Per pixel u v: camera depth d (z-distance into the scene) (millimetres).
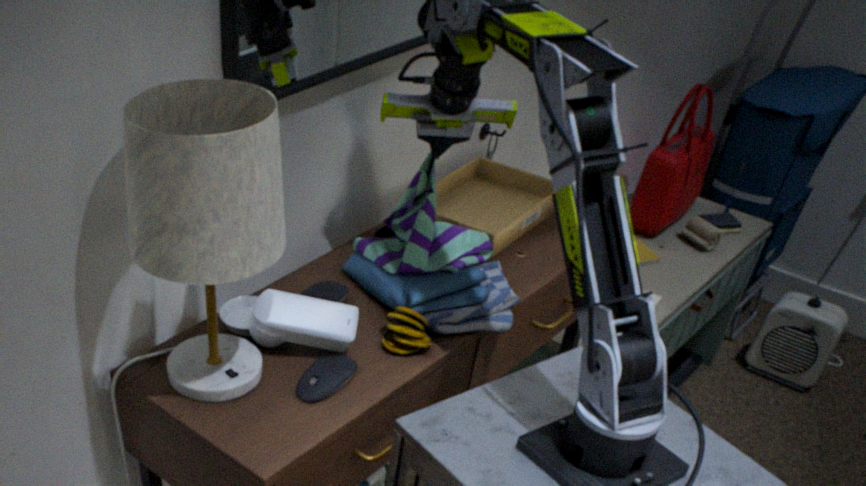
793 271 2595
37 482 1225
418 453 1041
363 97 1300
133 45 970
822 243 2493
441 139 1184
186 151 863
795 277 2586
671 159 1924
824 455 2155
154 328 1233
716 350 2397
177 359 1158
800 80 2187
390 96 1148
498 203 1496
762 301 2687
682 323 1970
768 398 2330
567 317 1357
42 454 1203
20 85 898
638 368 887
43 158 964
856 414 2269
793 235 2542
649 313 887
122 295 1156
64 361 1143
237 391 1118
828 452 2163
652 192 1983
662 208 1989
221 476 1088
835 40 2254
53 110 941
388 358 1181
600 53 852
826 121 2052
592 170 875
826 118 2043
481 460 999
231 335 1196
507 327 1220
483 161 1549
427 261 1287
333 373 1122
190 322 1282
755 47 2373
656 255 1977
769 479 961
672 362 2406
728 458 988
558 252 1376
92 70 949
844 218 2420
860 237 2415
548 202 1435
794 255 2569
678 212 2049
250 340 1224
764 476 964
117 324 1177
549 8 1537
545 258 1363
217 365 1146
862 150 2317
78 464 1267
